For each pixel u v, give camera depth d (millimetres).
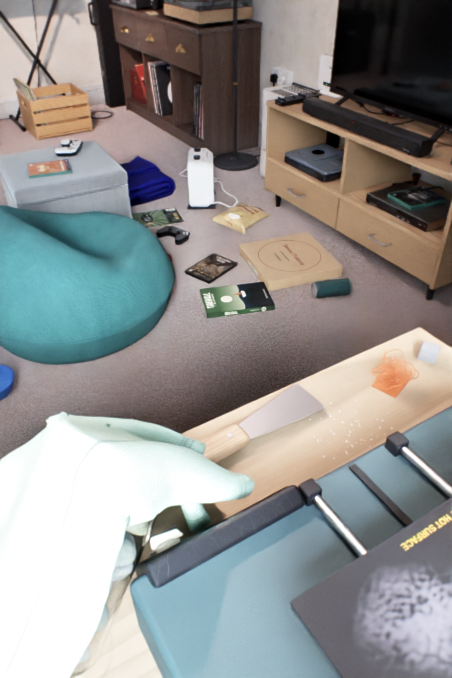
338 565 372
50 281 1593
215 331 1956
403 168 2370
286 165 2527
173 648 331
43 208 2168
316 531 393
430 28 1854
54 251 1611
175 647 332
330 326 1972
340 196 2264
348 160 2175
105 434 372
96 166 2270
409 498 414
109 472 337
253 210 2634
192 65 3075
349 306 2070
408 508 407
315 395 610
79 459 343
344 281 2092
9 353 1872
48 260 1594
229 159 3246
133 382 1748
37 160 2335
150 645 368
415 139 1855
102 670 391
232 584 362
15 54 3845
